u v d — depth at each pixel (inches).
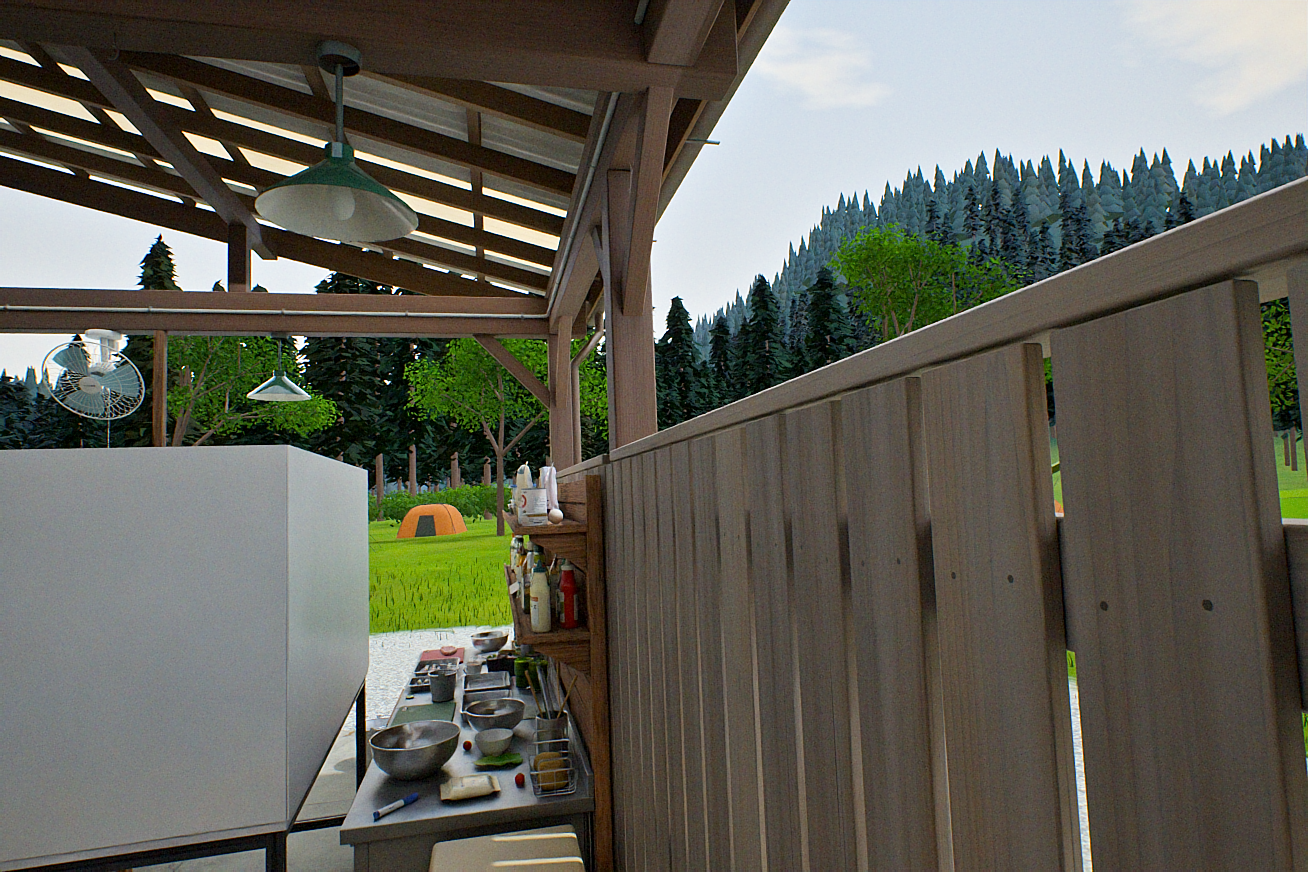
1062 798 16.45
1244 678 12.25
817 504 28.16
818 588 28.23
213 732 70.81
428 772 84.62
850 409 25.43
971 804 19.39
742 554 36.74
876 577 23.94
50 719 67.44
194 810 69.86
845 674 26.27
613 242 79.50
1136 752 14.35
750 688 36.01
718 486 40.39
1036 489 16.96
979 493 18.80
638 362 79.02
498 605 441.61
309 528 84.62
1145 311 13.95
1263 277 12.74
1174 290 13.50
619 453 71.17
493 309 158.97
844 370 25.80
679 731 50.16
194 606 71.27
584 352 170.69
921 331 21.18
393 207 59.33
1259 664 12.01
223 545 72.37
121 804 68.35
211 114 121.16
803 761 30.81
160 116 111.12
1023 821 17.48
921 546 21.74
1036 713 16.98
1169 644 13.60
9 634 67.14
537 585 80.49
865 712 24.85
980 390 18.68
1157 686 13.86
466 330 157.32
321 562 91.67
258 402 1767.80
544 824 77.82
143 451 71.20
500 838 72.16
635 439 78.25
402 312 154.68
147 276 1700.00
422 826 74.50
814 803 29.01
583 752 85.41
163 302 144.71
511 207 129.07
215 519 72.37
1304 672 11.93
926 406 21.00
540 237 148.72
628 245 74.63
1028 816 17.31
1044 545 16.88
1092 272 15.15
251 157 137.87
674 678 51.24
